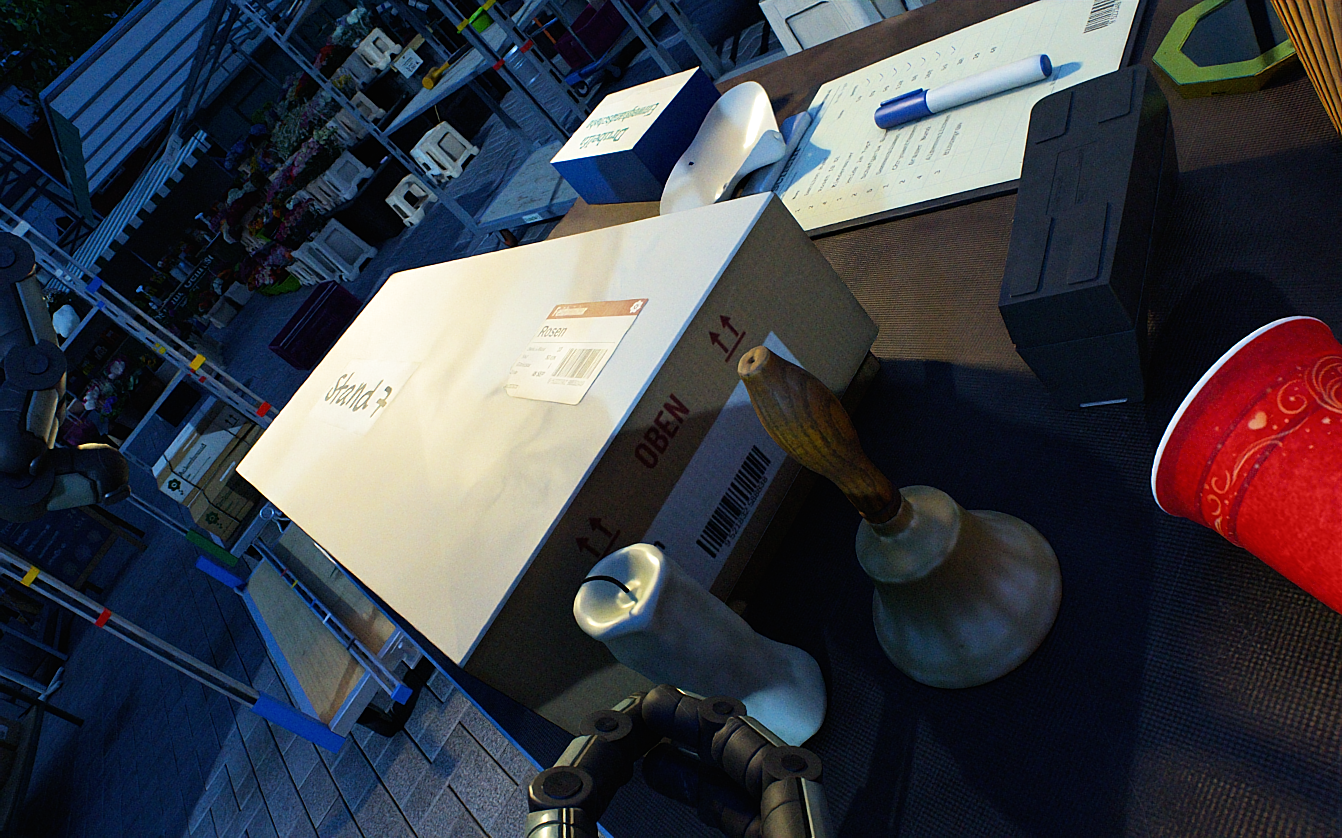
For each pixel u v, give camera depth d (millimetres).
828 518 426
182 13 6893
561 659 355
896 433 431
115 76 6658
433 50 6783
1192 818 242
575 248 548
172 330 8567
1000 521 342
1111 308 319
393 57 7013
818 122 719
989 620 312
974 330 440
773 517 432
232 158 9394
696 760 277
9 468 214
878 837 307
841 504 426
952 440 403
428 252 5363
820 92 756
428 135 6389
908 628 328
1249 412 237
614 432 362
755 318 404
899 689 340
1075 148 373
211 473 3777
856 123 670
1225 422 241
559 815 229
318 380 822
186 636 3770
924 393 436
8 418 214
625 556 332
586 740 265
